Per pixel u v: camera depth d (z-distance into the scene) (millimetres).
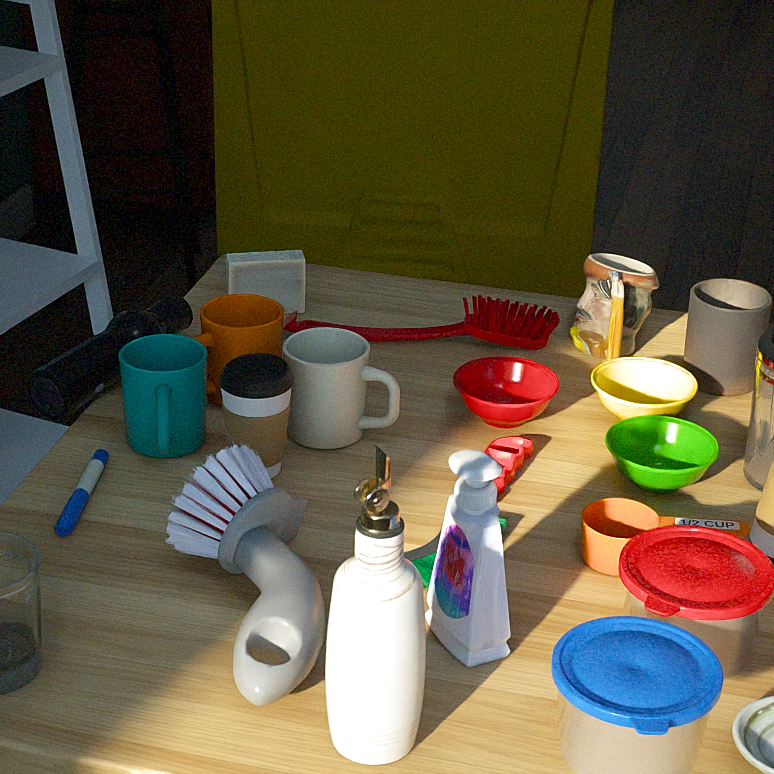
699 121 5217
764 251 4311
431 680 1299
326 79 3282
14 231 4223
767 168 4859
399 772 1203
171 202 4240
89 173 4262
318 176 3378
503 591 1299
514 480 1569
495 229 3391
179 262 4144
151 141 4179
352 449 1612
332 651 1179
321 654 1324
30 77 2151
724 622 1377
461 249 3408
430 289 1945
